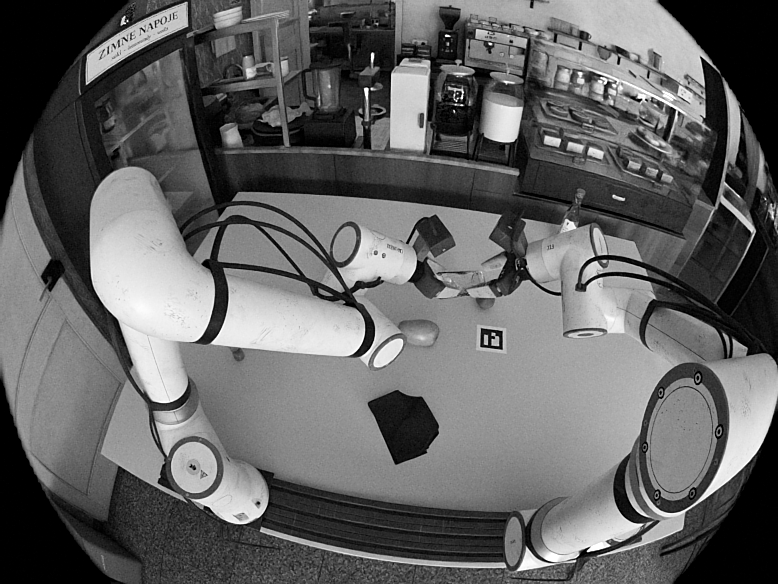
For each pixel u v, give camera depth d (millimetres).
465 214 1330
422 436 805
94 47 420
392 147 1415
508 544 505
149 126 1203
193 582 1095
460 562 591
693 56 1734
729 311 2036
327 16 6412
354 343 526
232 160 1480
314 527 637
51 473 787
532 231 1283
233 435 795
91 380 1295
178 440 530
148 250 271
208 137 1272
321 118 1463
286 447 787
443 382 905
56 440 937
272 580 1195
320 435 811
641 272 1172
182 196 1509
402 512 671
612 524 272
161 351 450
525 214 1468
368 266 617
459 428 827
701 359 316
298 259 1170
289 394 875
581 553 398
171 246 293
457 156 1602
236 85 1206
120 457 706
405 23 2663
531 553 425
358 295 638
